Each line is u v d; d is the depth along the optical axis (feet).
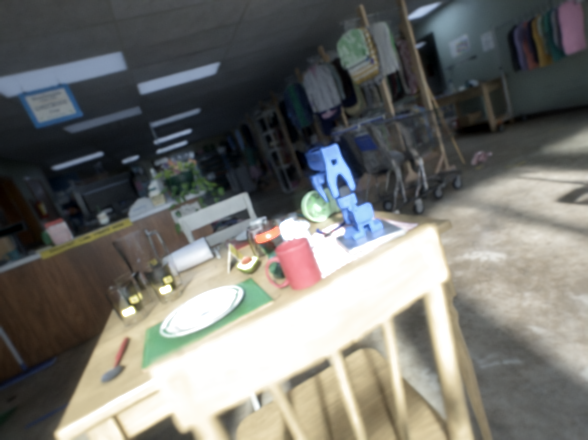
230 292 2.809
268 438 2.622
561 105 16.707
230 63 16.888
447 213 10.081
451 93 21.899
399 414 1.754
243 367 1.261
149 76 14.435
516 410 3.731
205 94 21.503
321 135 19.671
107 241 10.563
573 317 4.683
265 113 23.838
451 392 1.797
